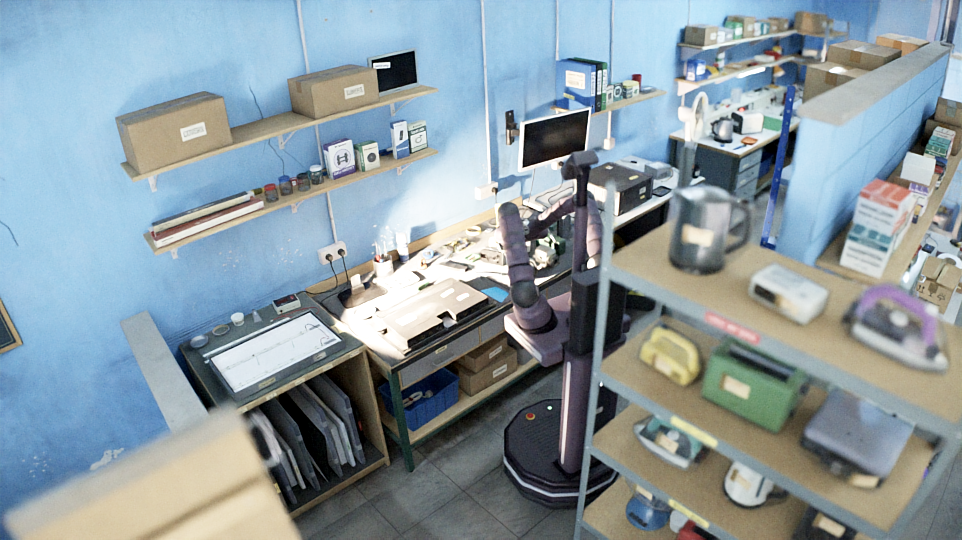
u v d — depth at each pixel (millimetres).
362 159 2751
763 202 5674
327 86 2411
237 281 2744
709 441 1486
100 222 2182
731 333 1311
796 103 2137
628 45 4126
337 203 2983
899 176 1886
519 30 3368
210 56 2255
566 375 2352
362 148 2727
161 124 1985
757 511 1602
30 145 1876
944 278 2475
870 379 1076
